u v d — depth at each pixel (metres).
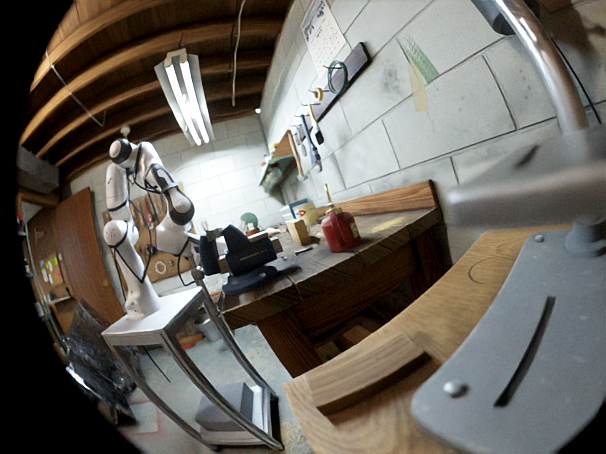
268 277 0.415
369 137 0.779
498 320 0.151
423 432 0.081
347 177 1.001
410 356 0.169
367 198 0.869
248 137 2.200
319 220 1.003
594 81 0.147
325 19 0.740
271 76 1.564
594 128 0.077
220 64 1.301
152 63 0.921
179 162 1.763
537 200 0.051
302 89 1.134
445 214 0.586
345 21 0.653
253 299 0.323
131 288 0.417
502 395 0.074
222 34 0.955
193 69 0.815
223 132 2.057
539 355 0.080
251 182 2.154
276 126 1.780
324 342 1.043
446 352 0.174
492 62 0.331
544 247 0.214
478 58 0.355
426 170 0.603
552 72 0.136
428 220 0.554
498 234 0.401
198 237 0.603
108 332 0.231
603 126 0.066
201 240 0.367
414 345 0.183
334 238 0.478
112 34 0.380
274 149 1.467
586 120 0.122
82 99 0.518
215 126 2.014
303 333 0.385
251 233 1.325
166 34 0.738
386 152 0.727
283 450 0.347
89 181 1.045
